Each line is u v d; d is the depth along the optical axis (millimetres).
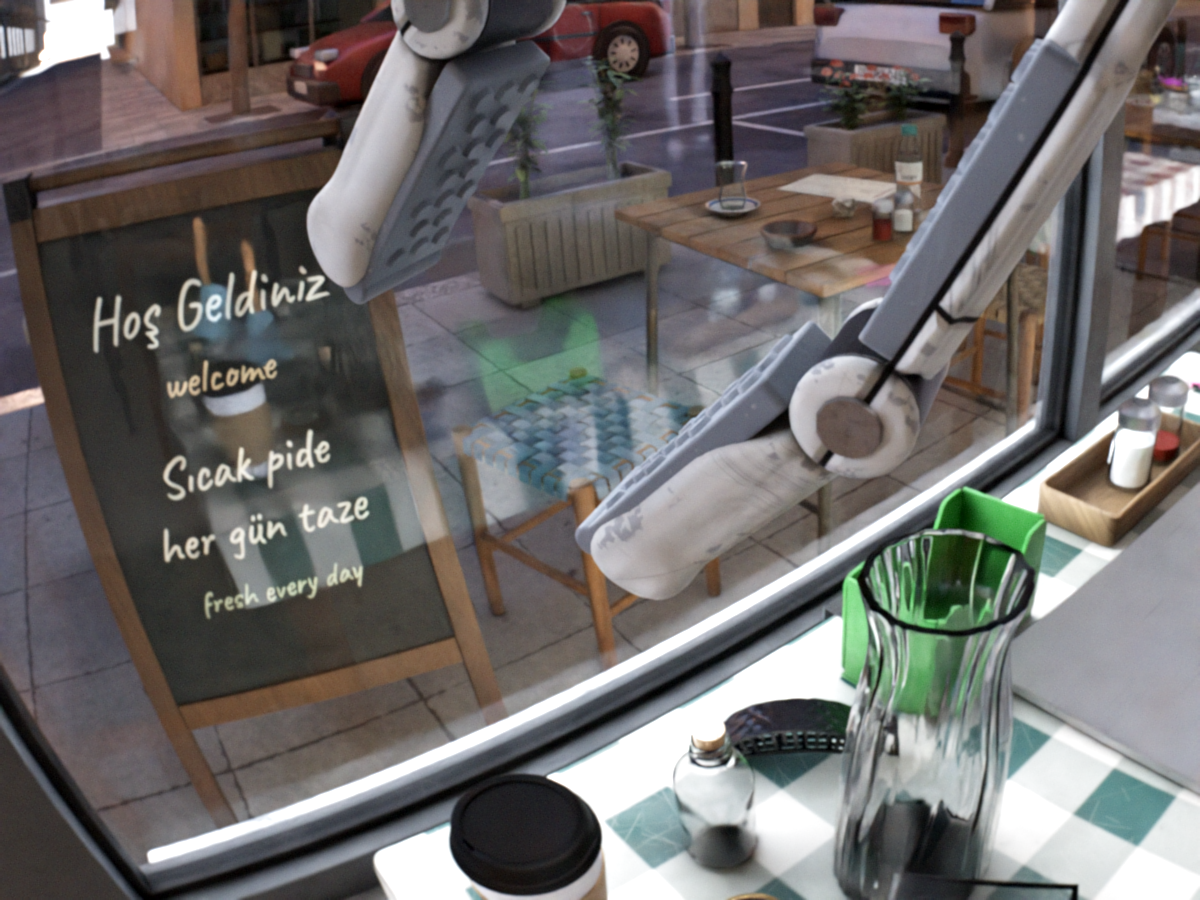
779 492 86
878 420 78
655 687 743
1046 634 533
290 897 482
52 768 371
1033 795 411
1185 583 562
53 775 370
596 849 298
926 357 76
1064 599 579
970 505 584
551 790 321
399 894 340
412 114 88
